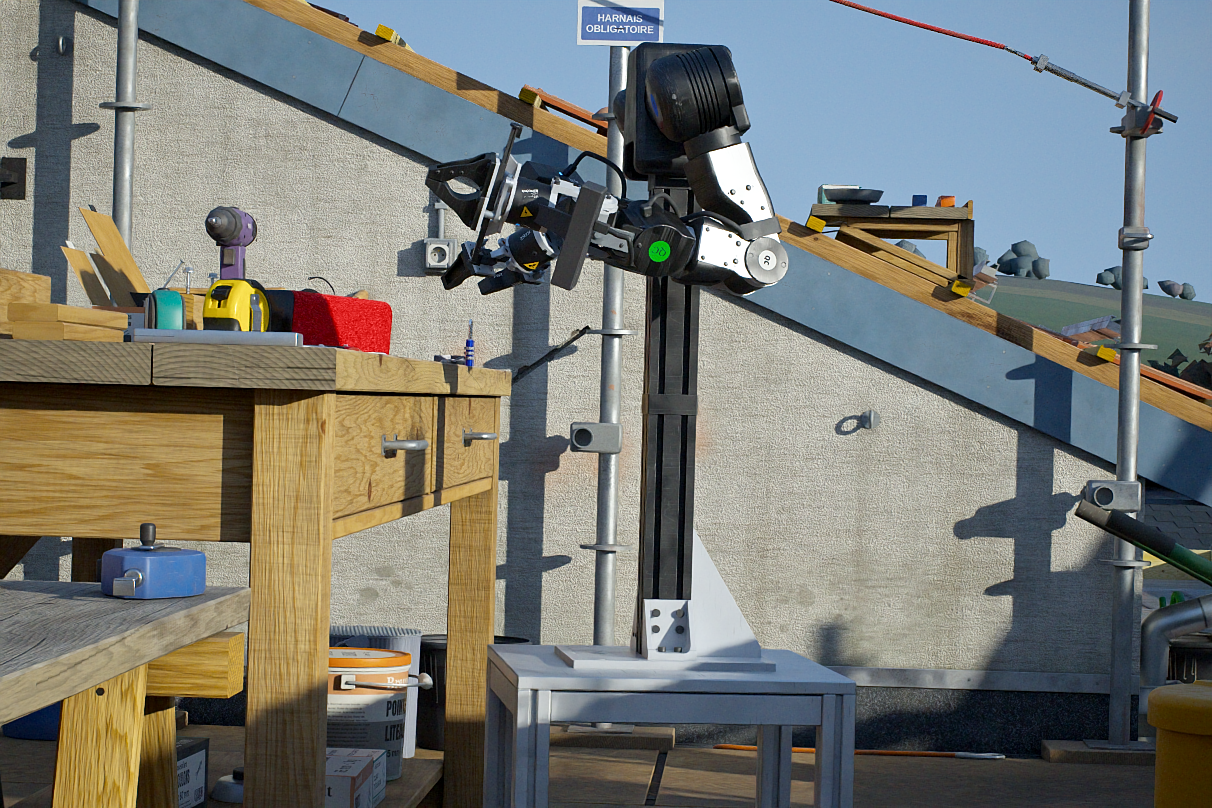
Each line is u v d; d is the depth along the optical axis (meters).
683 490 3.751
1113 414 7.060
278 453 2.887
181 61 7.191
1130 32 6.939
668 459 3.739
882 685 7.101
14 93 7.211
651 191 3.767
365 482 3.221
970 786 6.382
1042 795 6.263
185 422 2.914
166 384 2.857
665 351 3.740
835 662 7.115
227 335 2.924
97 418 2.918
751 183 3.591
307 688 2.886
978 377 7.075
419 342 7.163
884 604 7.110
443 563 7.161
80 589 2.367
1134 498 6.917
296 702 2.886
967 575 7.100
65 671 1.789
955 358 7.078
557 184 3.505
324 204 7.174
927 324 7.081
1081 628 7.087
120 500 2.917
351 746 4.529
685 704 3.550
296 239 7.177
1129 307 6.929
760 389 7.123
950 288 7.175
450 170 3.492
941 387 7.102
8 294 3.216
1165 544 5.229
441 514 7.161
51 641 1.880
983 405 7.076
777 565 7.122
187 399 2.914
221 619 2.316
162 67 7.193
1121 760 6.854
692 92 3.566
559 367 7.147
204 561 2.338
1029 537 7.093
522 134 7.127
